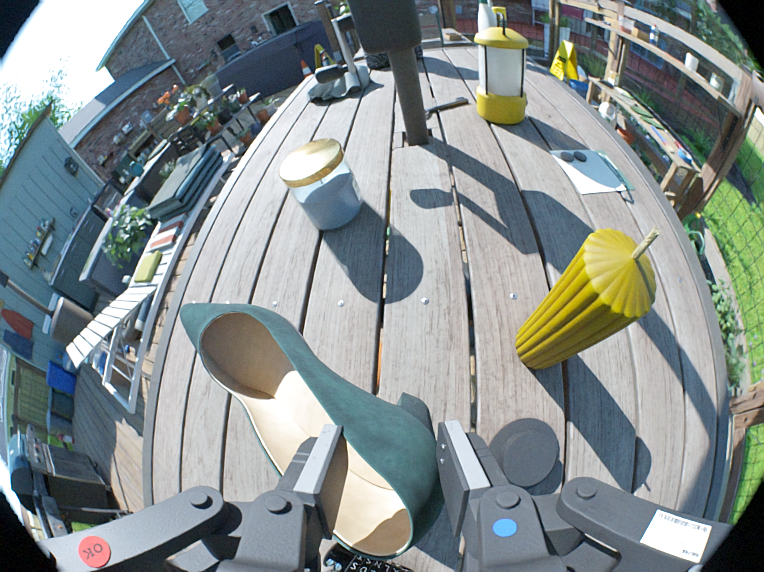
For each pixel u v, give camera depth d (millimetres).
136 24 2918
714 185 408
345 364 236
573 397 164
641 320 168
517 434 157
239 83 3209
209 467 201
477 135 362
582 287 92
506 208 278
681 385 113
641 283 70
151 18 3088
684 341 131
